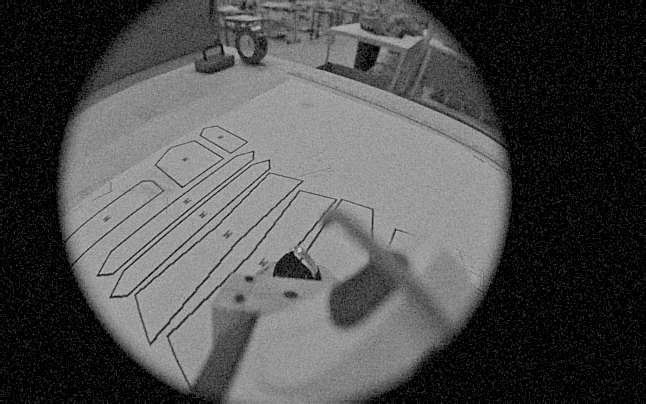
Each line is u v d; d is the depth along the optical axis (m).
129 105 0.521
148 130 0.441
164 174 0.352
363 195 0.343
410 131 0.493
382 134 0.473
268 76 0.673
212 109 0.509
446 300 0.050
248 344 0.063
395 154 0.424
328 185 0.354
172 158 0.381
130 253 0.254
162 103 0.527
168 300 0.221
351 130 0.475
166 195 0.322
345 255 0.271
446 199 0.347
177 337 0.196
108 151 0.389
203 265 0.252
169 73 0.681
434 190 0.360
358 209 0.323
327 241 0.284
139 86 0.607
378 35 1.970
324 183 0.357
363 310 0.052
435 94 2.128
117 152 0.387
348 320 0.052
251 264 0.257
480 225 0.311
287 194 0.336
